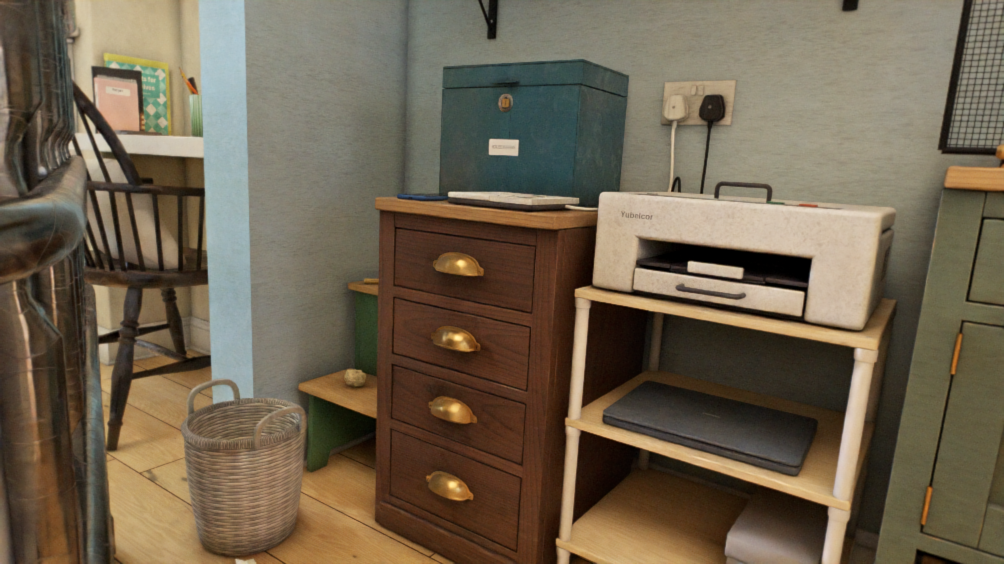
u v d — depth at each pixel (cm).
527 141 122.1
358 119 160.4
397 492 132.4
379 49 162.6
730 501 129.5
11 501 26.2
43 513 26.5
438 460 124.5
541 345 107.2
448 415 118.1
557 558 113.9
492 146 126.8
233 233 143.4
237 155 138.8
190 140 148.6
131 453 161.9
